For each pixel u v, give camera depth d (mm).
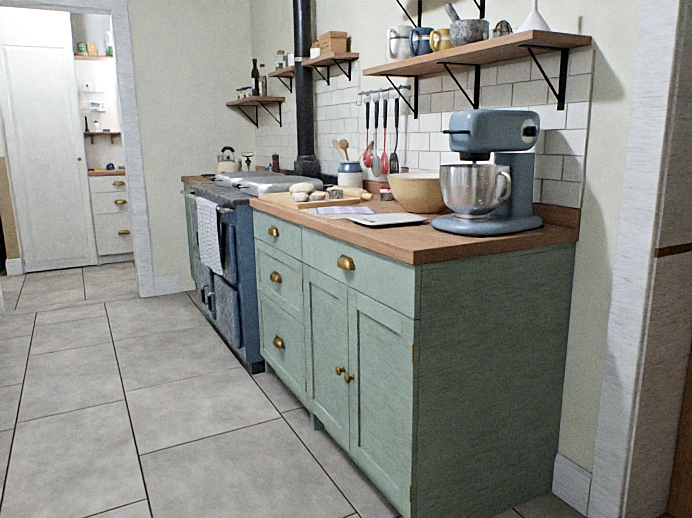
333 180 2943
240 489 1807
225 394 2481
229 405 2379
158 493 1791
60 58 4585
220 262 2542
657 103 1310
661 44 1284
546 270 1554
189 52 3847
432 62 1793
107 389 2543
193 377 2661
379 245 1445
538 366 1622
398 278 1402
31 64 4495
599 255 1529
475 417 1534
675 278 1434
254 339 2638
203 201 2706
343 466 1928
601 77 1458
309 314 2001
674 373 1528
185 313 3640
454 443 1514
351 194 2302
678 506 1622
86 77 5127
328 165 3050
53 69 4577
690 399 1552
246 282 2559
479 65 1855
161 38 3742
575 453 1690
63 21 4563
